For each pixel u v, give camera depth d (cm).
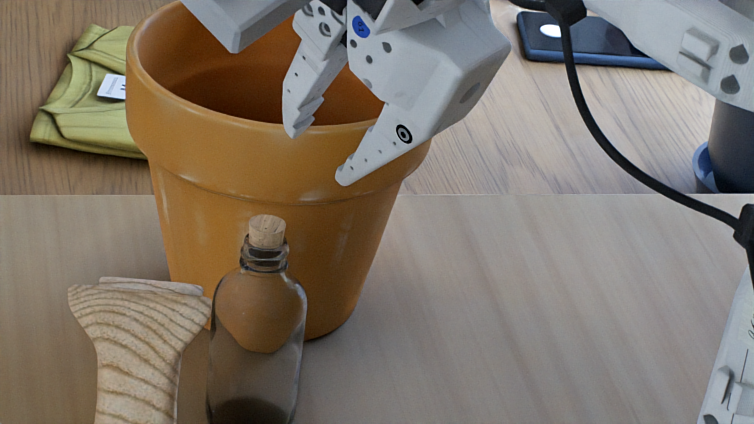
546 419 89.1
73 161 129.1
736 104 57.0
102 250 97.4
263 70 95.7
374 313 95.1
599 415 89.8
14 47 142.5
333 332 93.3
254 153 83.5
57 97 135.8
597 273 100.5
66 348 89.9
